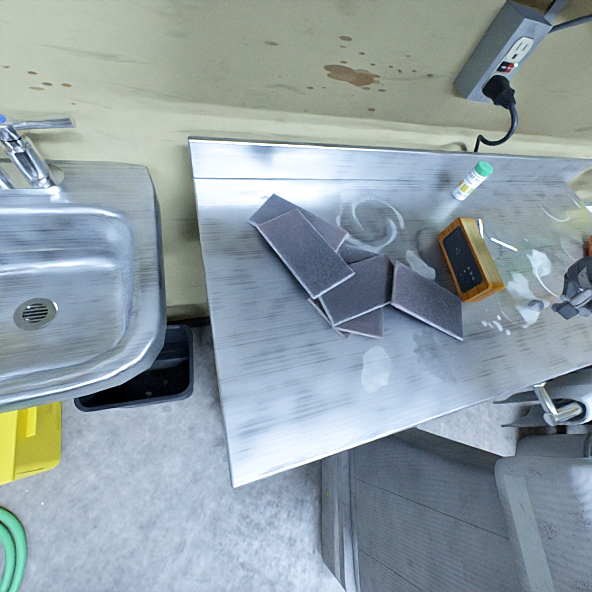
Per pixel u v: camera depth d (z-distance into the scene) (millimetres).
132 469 964
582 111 635
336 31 380
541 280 575
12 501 860
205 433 1063
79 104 381
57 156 435
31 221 412
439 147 624
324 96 456
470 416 1368
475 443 1314
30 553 823
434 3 379
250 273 415
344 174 545
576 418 491
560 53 492
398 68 445
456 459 602
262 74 404
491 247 582
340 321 390
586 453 1077
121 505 917
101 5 304
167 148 468
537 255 609
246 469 308
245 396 340
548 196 732
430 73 466
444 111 541
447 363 432
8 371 404
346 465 932
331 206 517
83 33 320
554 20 439
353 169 539
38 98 364
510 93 433
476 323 482
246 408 334
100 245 477
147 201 447
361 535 816
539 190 734
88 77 357
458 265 500
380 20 381
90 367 331
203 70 382
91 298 478
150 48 347
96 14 309
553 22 441
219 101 422
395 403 383
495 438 1350
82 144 428
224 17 338
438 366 426
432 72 465
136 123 421
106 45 334
